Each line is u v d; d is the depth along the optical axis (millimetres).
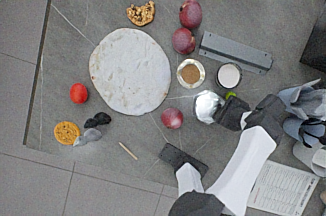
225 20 624
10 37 1347
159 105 665
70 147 667
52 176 1596
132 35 599
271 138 384
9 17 1320
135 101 645
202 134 703
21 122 1479
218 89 672
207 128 700
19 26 1337
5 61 1377
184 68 605
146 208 1745
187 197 338
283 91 656
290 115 719
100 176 1636
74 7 576
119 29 594
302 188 792
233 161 360
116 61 612
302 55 664
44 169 1576
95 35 598
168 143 691
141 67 624
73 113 643
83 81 624
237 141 722
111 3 583
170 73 638
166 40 621
